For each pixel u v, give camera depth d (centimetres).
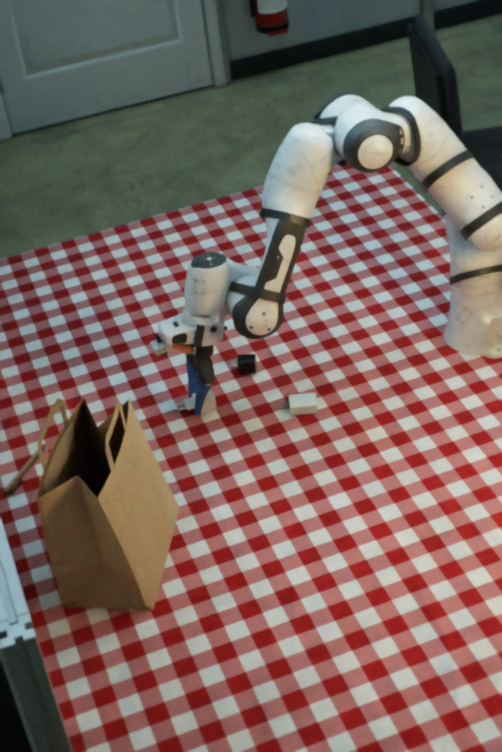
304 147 238.8
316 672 211.9
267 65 583.3
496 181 394.7
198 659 216.8
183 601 227.6
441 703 204.3
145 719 208.1
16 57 541.5
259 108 556.3
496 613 217.8
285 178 241.2
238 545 237.2
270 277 244.1
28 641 146.5
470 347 274.5
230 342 288.2
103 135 551.8
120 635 222.9
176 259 318.4
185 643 219.9
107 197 508.0
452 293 272.0
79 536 222.5
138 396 276.1
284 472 251.8
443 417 259.8
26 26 535.9
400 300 294.0
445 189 250.2
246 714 206.7
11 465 262.4
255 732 203.8
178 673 214.9
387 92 555.3
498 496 240.1
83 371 285.4
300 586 227.4
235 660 215.8
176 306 301.9
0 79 544.5
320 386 272.1
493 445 251.5
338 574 228.8
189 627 222.6
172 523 241.8
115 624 225.0
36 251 328.8
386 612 220.5
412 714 203.3
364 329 286.6
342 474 249.5
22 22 534.5
